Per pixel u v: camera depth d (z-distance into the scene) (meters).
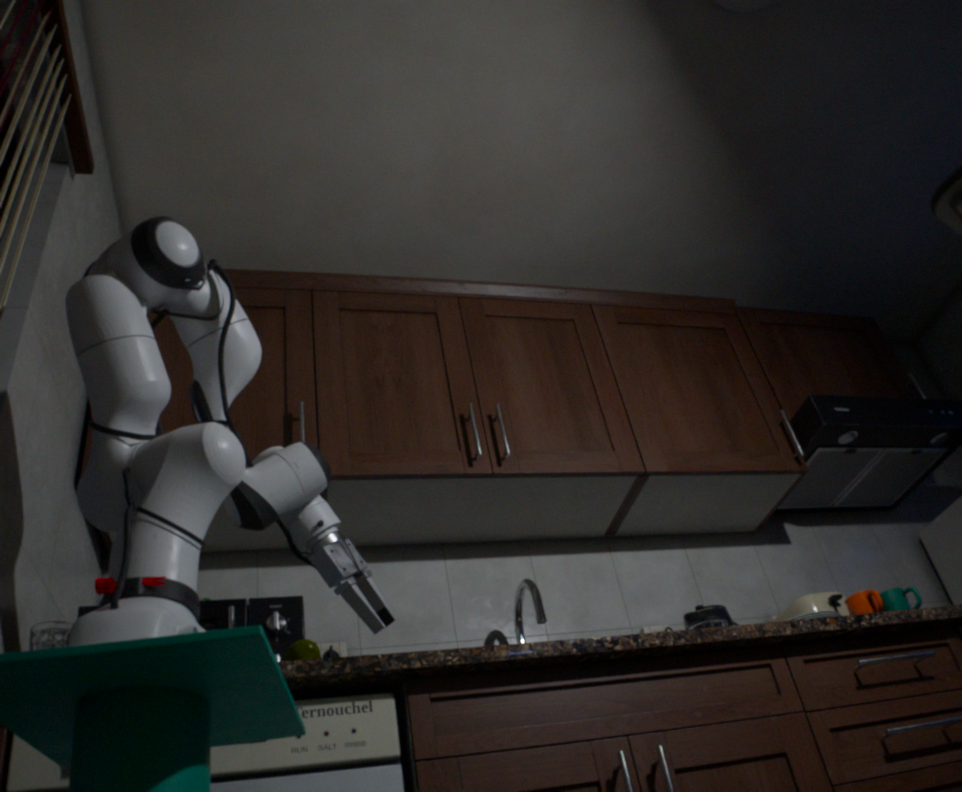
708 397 2.289
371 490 1.893
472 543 2.198
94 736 0.809
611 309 2.399
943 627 1.668
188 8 1.714
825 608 1.905
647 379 2.269
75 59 1.634
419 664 1.295
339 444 1.868
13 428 1.290
